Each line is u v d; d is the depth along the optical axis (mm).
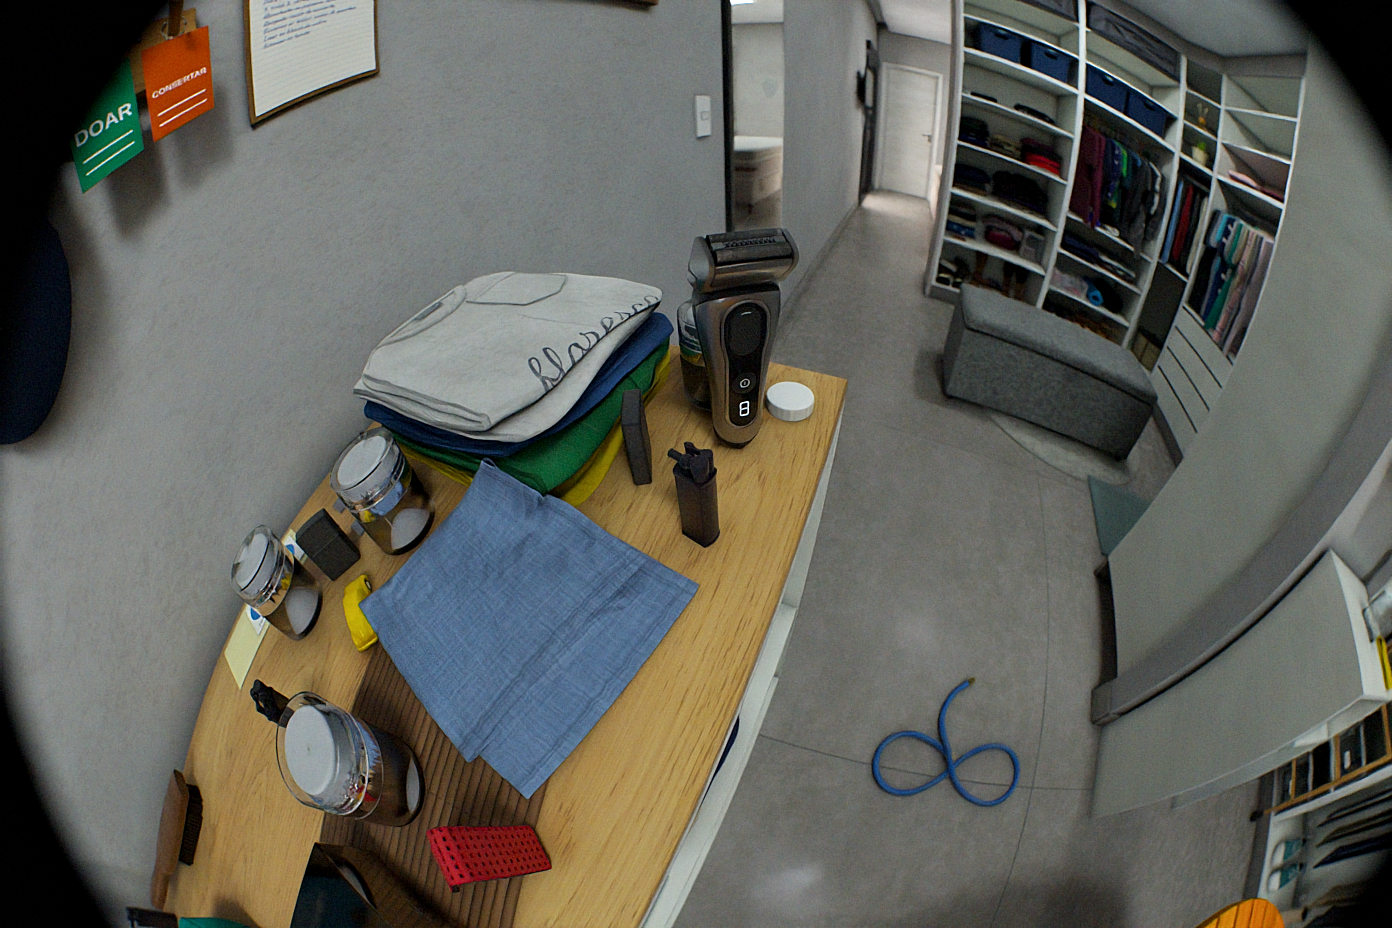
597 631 240
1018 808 777
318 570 264
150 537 107
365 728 147
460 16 185
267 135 95
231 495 218
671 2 464
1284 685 204
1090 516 1373
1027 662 1048
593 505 305
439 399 252
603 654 233
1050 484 1481
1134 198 1266
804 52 1222
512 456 278
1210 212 811
